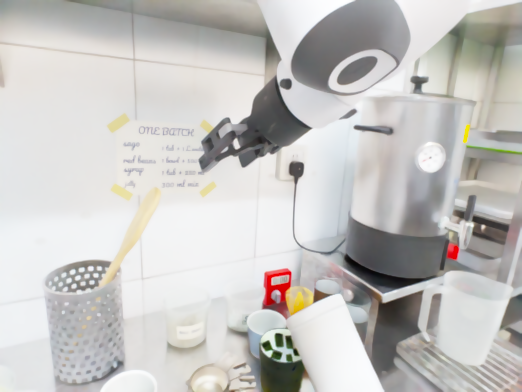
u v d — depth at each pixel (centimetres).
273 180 88.5
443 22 26.9
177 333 66.9
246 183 84.6
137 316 77.8
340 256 86.2
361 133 77.4
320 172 95.8
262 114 38.5
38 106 59.7
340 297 53.5
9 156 59.4
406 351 71.5
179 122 72.7
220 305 84.2
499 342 74.2
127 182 70.2
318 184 96.5
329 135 94.3
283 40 24.1
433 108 64.9
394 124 68.4
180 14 61.5
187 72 71.0
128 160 69.2
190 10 58.4
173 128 72.2
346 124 96.4
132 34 64.4
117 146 67.6
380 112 70.5
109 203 69.6
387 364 68.0
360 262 78.7
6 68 56.3
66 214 66.1
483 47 119.1
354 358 48.5
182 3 54.6
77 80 61.7
